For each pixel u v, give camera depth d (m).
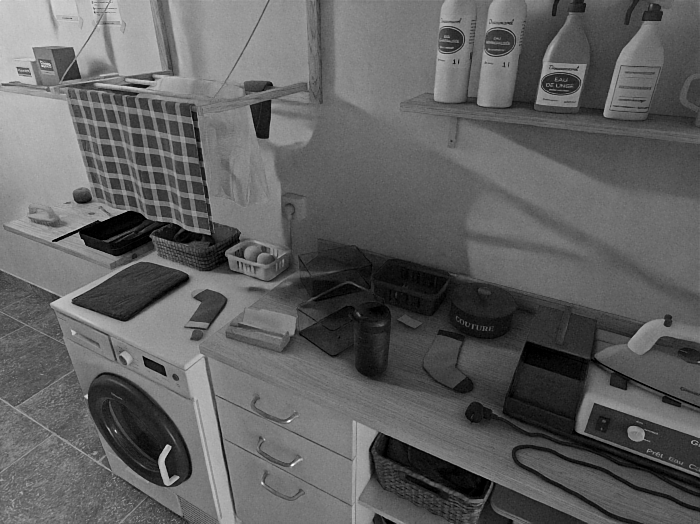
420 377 1.145
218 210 1.902
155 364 1.327
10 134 2.437
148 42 1.706
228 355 1.214
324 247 1.667
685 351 0.889
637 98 0.970
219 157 1.442
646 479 0.903
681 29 0.974
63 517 1.770
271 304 1.418
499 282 1.422
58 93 1.357
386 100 1.354
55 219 1.982
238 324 1.317
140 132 1.254
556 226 1.269
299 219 1.654
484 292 1.287
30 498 1.837
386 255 1.565
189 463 1.522
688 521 0.830
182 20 1.590
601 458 0.944
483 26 1.152
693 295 1.175
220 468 1.518
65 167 2.315
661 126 0.949
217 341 1.264
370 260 1.590
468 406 1.026
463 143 1.298
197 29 1.575
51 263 2.826
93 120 1.329
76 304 1.491
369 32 1.296
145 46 1.722
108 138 1.337
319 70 1.402
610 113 1.003
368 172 1.484
